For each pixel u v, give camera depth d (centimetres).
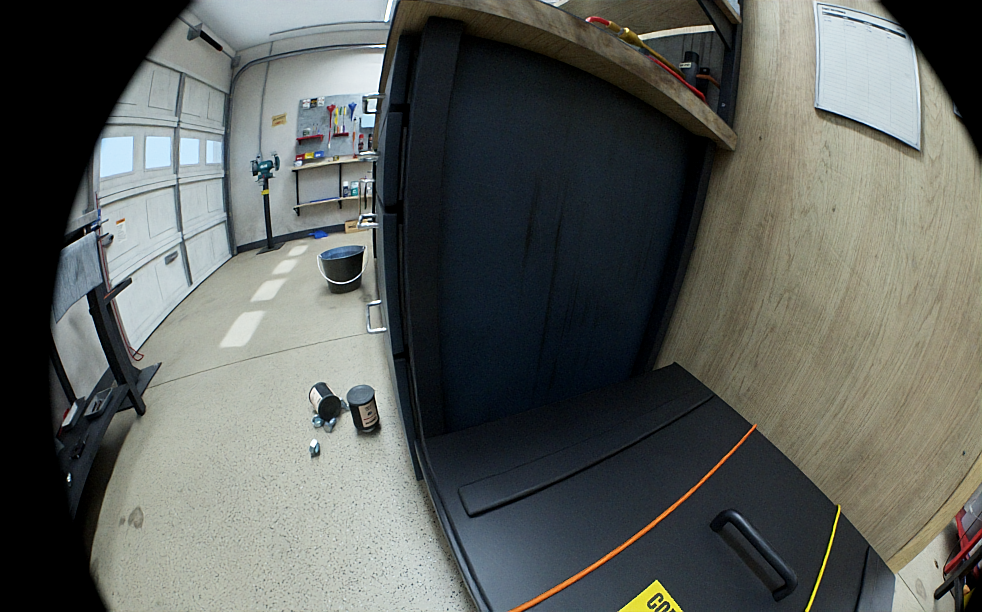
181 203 101.4
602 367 67.1
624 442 41.1
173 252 103.4
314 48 148.3
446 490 32.0
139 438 38.0
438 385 41.8
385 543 55.5
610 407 48.8
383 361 110.2
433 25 16.1
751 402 53.3
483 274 40.3
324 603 39.2
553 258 44.8
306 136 213.0
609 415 47.1
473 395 51.3
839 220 28.8
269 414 74.8
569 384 63.9
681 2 25.3
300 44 136.2
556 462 36.8
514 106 28.6
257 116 162.1
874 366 27.7
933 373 15.9
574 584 25.0
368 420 76.9
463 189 32.3
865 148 18.5
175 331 94.1
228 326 110.3
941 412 14.0
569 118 32.7
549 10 17.4
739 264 50.5
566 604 23.1
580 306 53.3
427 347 37.7
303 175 246.1
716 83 35.7
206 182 135.2
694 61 34.7
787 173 35.0
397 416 88.5
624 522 31.5
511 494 32.1
